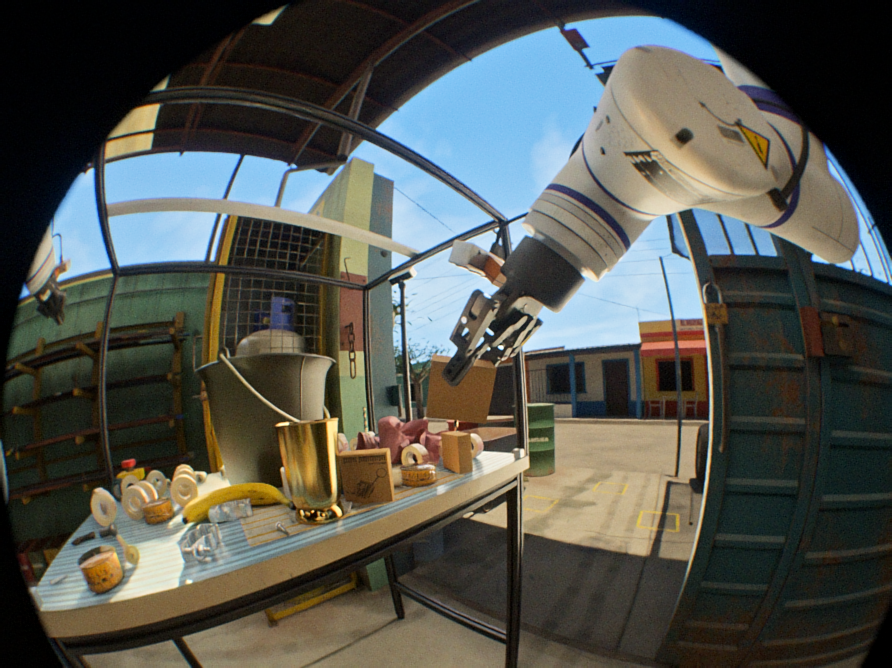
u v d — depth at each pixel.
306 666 0.706
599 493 2.392
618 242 0.182
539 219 0.192
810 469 0.307
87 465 0.785
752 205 0.063
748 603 0.419
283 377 0.425
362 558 0.314
